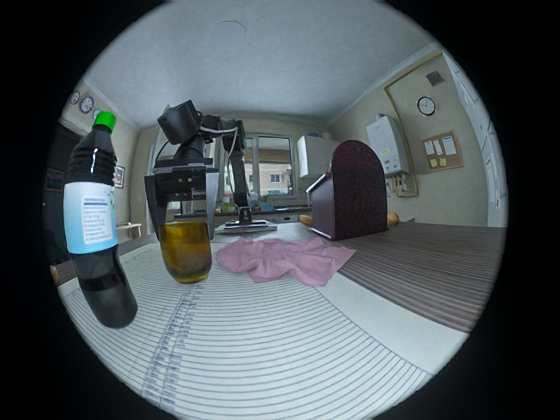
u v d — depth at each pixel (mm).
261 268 166
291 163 2463
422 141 766
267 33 563
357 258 209
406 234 272
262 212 1652
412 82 508
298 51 831
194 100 1495
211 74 1072
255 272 167
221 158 2122
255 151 2261
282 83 1441
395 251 193
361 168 351
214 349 54
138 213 1695
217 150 2094
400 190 1231
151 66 477
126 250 207
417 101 600
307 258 174
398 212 1279
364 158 353
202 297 121
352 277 151
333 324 79
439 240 151
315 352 53
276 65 1084
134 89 635
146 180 129
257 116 2248
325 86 1429
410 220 979
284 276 182
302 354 53
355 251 243
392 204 1374
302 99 1811
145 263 173
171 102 1329
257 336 74
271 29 506
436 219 723
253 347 62
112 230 55
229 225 582
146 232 1748
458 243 88
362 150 353
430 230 235
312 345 61
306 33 538
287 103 1936
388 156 1132
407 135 958
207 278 169
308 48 765
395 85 781
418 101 581
